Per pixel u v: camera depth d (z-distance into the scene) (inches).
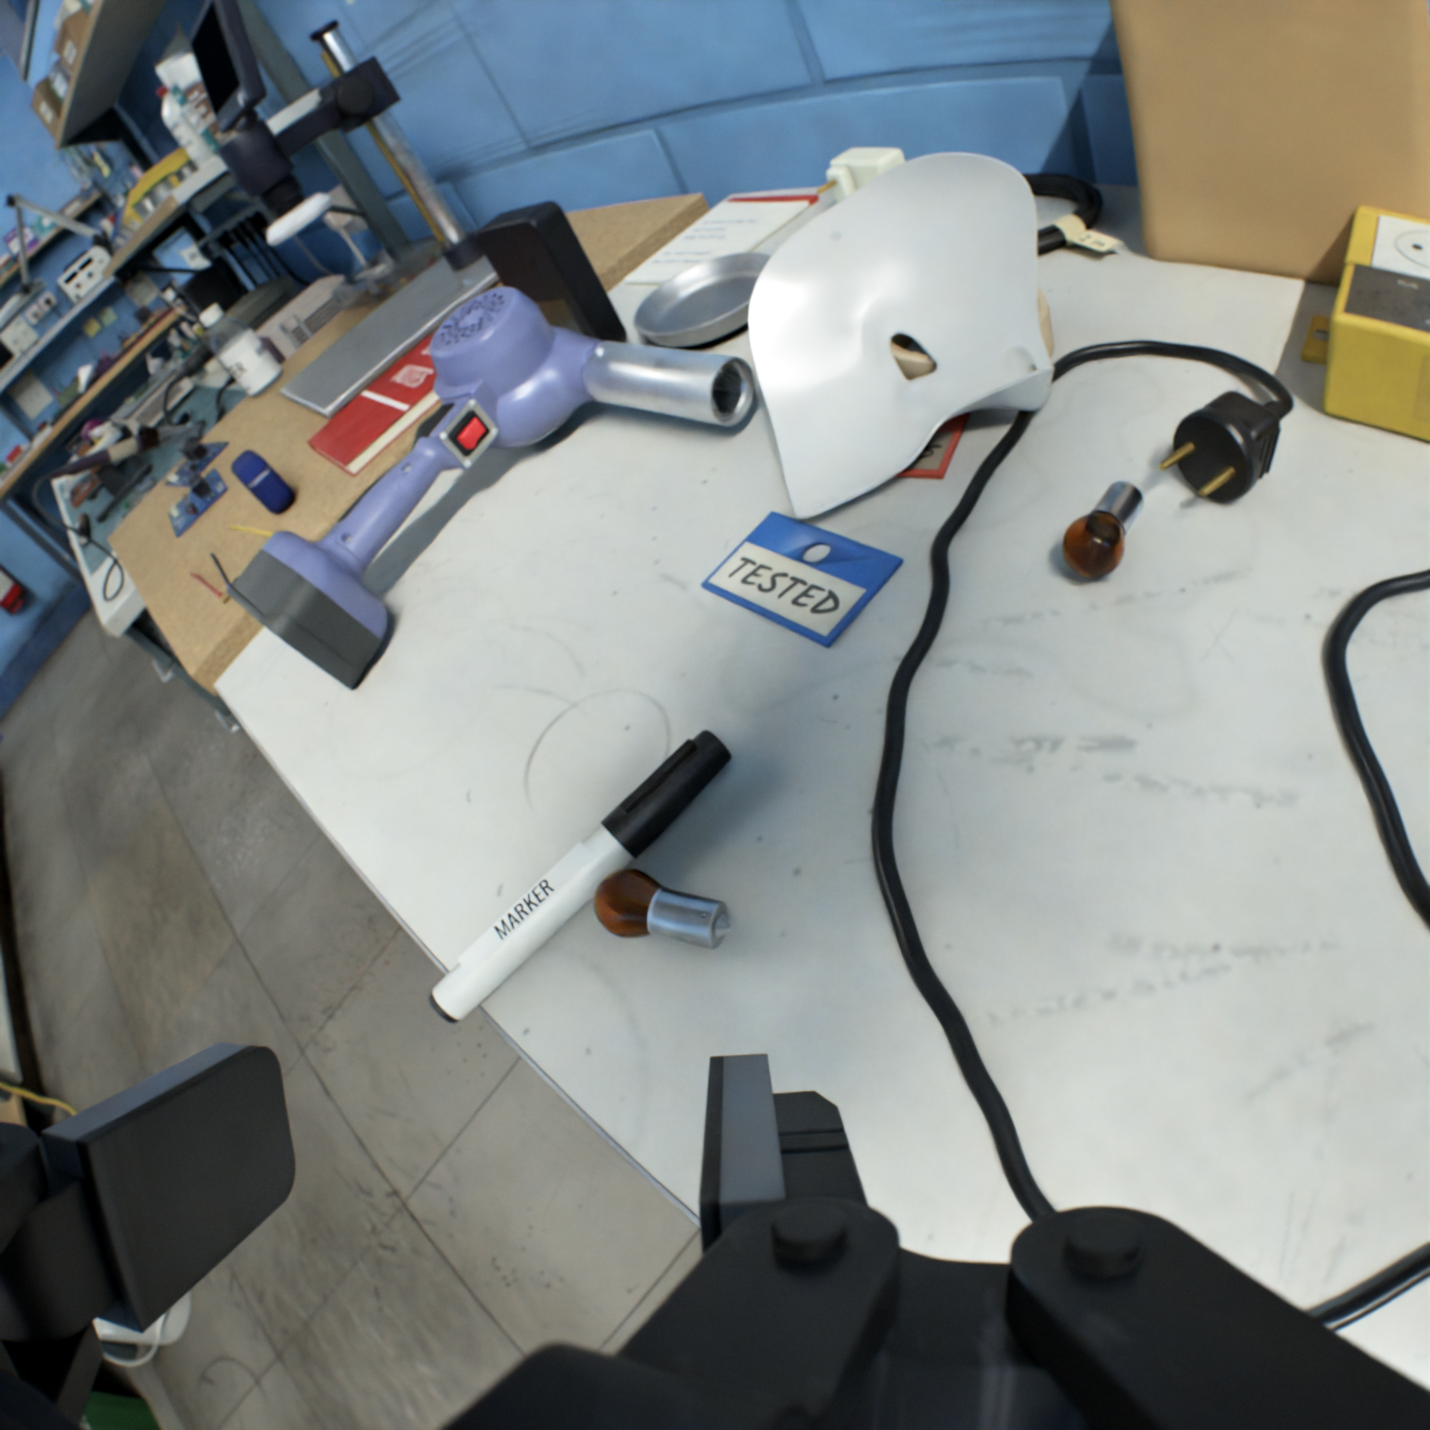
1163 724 9.32
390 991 53.60
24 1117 54.41
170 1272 2.41
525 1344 35.91
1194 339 13.09
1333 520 9.84
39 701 121.44
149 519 30.87
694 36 21.10
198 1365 39.64
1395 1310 4.66
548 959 10.78
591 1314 36.02
